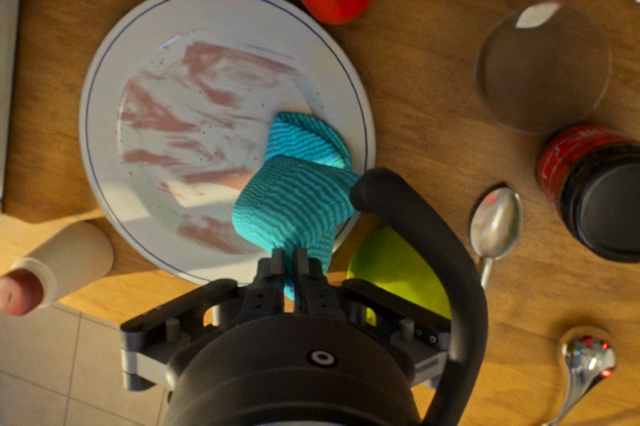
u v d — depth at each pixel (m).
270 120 0.483
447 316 0.426
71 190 0.558
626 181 0.328
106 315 0.592
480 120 0.461
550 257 0.481
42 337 1.774
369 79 0.470
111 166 0.514
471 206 0.483
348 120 0.458
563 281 0.485
